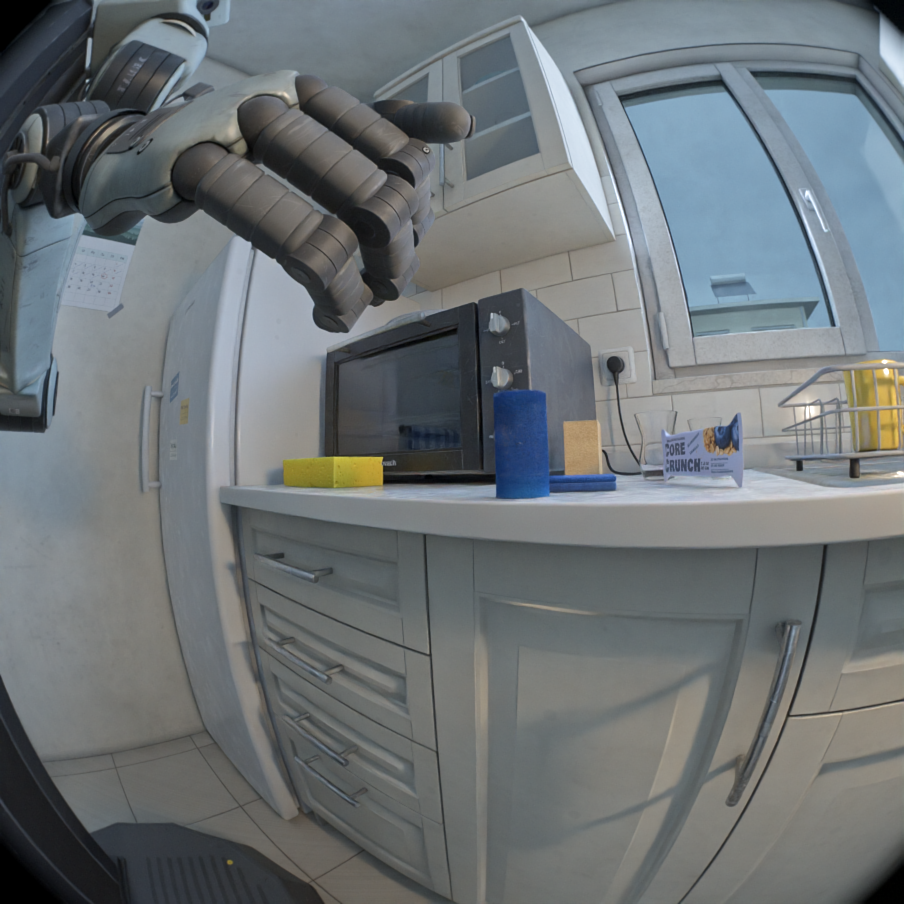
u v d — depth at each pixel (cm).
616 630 27.0
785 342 63.4
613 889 21.0
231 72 90.8
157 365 93.6
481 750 33.1
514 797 30.2
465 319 58.7
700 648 22.7
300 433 77.6
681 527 20.8
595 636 27.9
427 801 37.1
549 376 58.4
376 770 43.4
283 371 74.4
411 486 57.6
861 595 15.1
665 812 21.3
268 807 62.5
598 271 84.0
